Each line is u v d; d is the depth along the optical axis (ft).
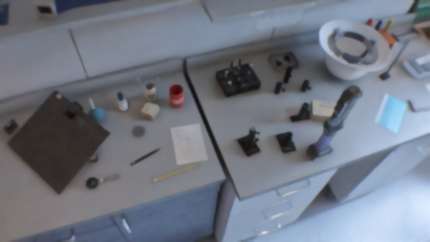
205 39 4.162
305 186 3.889
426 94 4.353
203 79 4.311
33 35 2.531
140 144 3.747
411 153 5.013
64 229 3.261
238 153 3.734
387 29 4.655
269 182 3.553
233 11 3.057
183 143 3.774
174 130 3.864
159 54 4.108
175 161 3.648
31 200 3.321
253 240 6.106
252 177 3.579
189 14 3.752
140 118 3.941
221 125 3.931
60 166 3.475
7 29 2.502
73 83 3.947
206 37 4.139
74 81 3.975
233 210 4.075
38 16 2.570
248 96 4.187
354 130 3.969
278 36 4.567
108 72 4.055
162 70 4.246
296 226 6.277
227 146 3.778
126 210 3.374
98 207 3.321
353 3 4.494
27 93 3.854
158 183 3.498
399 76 4.514
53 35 3.348
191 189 3.483
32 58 3.481
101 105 4.024
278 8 3.136
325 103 4.031
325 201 6.577
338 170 5.969
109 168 3.567
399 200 6.630
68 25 2.576
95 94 4.114
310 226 6.284
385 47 4.101
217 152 3.920
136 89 4.180
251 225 5.092
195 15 3.793
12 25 2.529
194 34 4.031
